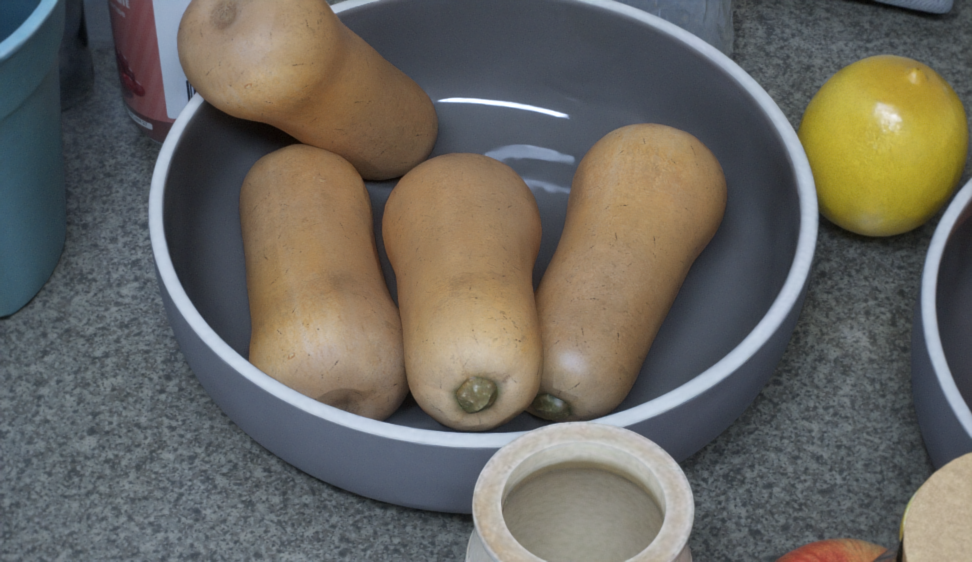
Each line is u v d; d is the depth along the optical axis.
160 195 0.857
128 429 0.872
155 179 0.862
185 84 0.931
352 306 0.828
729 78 0.904
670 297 0.864
